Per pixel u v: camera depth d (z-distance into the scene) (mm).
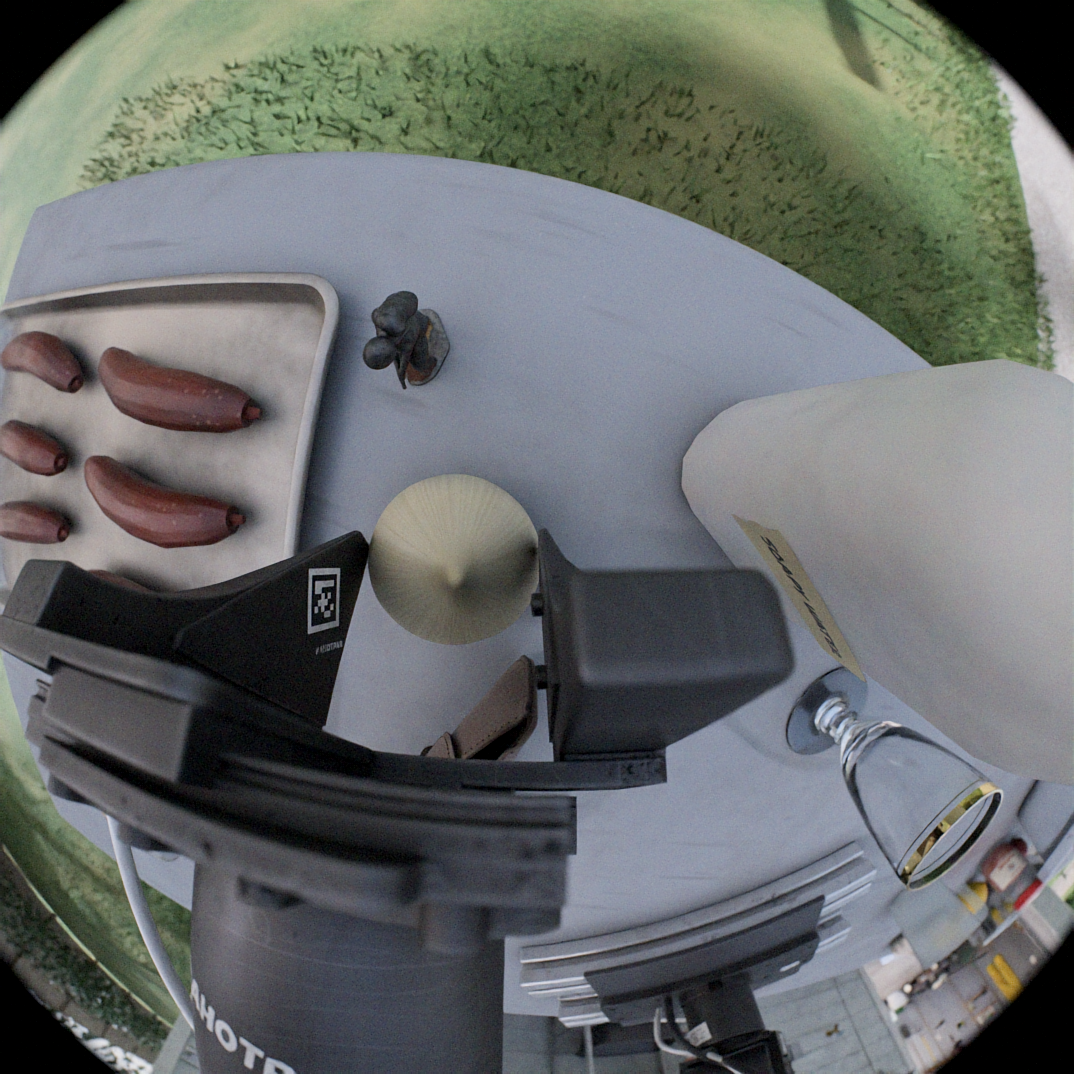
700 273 165
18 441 148
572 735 53
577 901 246
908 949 289
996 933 245
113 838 57
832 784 225
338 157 152
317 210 158
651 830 228
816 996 1387
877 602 73
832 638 119
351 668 205
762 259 163
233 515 174
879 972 1829
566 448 183
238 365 173
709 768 218
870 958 334
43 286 152
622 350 174
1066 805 182
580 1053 1082
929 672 65
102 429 177
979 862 293
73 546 193
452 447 183
